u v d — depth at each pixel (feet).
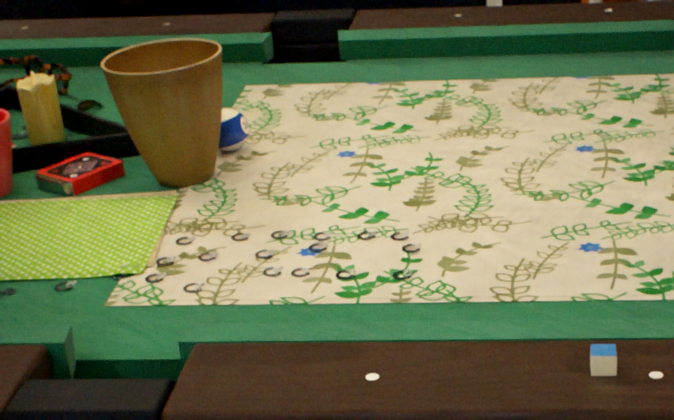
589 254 4.812
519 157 5.703
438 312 4.481
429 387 3.781
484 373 3.834
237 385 3.847
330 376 3.865
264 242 5.054
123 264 4.880
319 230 5.128
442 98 6.452
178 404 3.769
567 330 4.049
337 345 4.028
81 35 7.292
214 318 4.526
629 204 5.194
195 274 4.834
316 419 3.705
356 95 6.561
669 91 6.364
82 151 5.888
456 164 5.669
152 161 5.518
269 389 3.817
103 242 5.112
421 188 5.451
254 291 4.686
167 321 4.524
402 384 3.803
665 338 3.969
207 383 3.866
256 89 6.726
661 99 6.268
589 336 3.999
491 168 5.607
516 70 6.795
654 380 3.751
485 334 4.049
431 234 5.040
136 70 5.624
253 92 6.685
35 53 7.181
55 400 3.811
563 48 6.975
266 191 5.509
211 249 5.022
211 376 3.901
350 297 4.606
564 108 6.230
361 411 3.691
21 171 5.863
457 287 4.632
